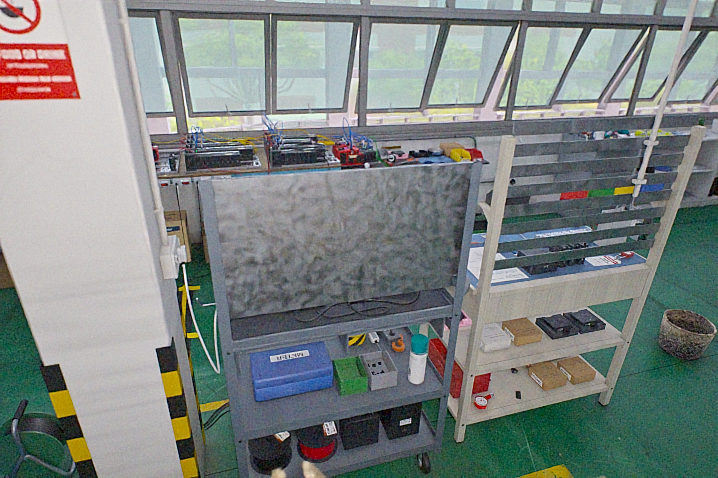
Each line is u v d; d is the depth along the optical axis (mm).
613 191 1753
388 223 1382
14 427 1716
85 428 1441
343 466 1756
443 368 2240
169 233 3436
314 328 1436
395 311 1573
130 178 1161
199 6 3186
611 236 1842
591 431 2174
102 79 1051
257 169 3157
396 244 1424
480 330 1814
